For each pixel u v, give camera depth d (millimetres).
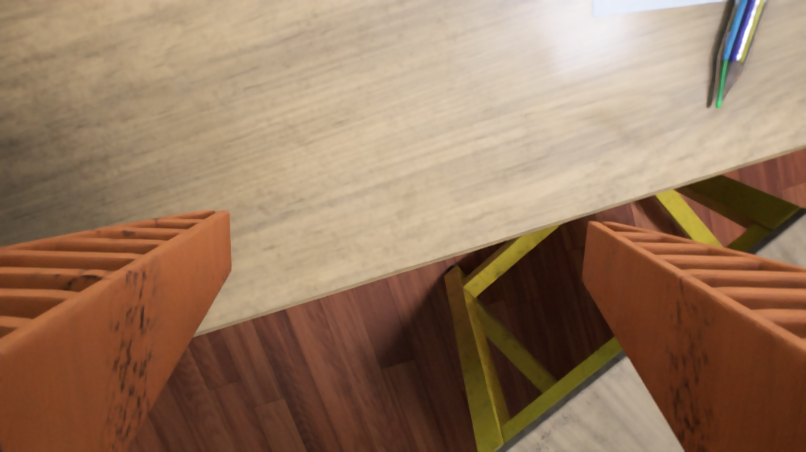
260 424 1353
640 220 1248
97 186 464
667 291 95
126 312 83
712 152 464
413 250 480
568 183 469
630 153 464
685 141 462
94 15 433
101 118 451
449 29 439
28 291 74
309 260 481
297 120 454
